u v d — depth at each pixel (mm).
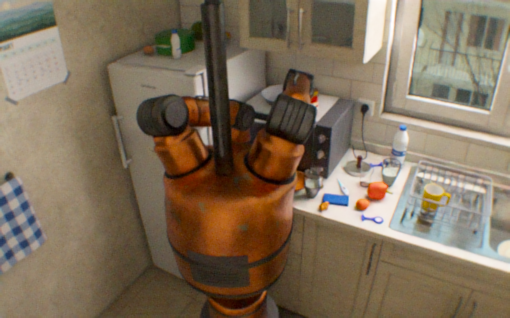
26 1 1353
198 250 984
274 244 1015
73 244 1892
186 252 1012
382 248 1527
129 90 1754
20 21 1357
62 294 1889
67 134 1710
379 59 1730
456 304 1466
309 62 1922
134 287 2375
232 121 1229
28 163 1560
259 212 946
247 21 1628
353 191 1687
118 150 2028
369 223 1500
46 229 1721
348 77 1854
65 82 1627
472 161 1724
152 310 2220
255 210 941
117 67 1724
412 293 1561
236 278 1020
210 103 922
